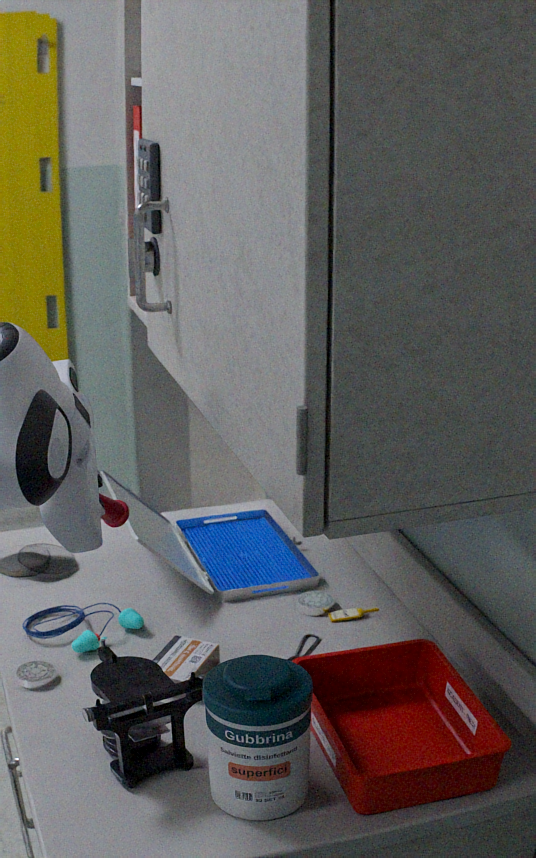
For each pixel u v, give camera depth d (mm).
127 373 3617
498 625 1305
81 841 1046
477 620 1321
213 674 1087
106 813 1093
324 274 822
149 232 1351
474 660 1328
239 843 1052
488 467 933
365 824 1080
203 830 1071
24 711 1271
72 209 3394
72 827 1067
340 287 828
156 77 1223
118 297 3553
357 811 1091
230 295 1024
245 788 1068
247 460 1037
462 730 1216
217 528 1766
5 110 3174
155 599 1546
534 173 842
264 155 875
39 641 1429
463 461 923
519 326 891
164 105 1198
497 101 809
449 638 1394
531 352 904
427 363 876
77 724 1250
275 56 817
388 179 807
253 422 1002
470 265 855
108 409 3688
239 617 1500
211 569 1631
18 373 964
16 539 1723
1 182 3256
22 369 968
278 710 1029
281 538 1735
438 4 764
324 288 827
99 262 3488
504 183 837
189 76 1077
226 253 1020
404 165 806
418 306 855
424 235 833
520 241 861
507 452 934
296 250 830
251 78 882
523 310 886
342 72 764
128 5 1485
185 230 1166
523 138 828
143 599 1546
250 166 915
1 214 3294
